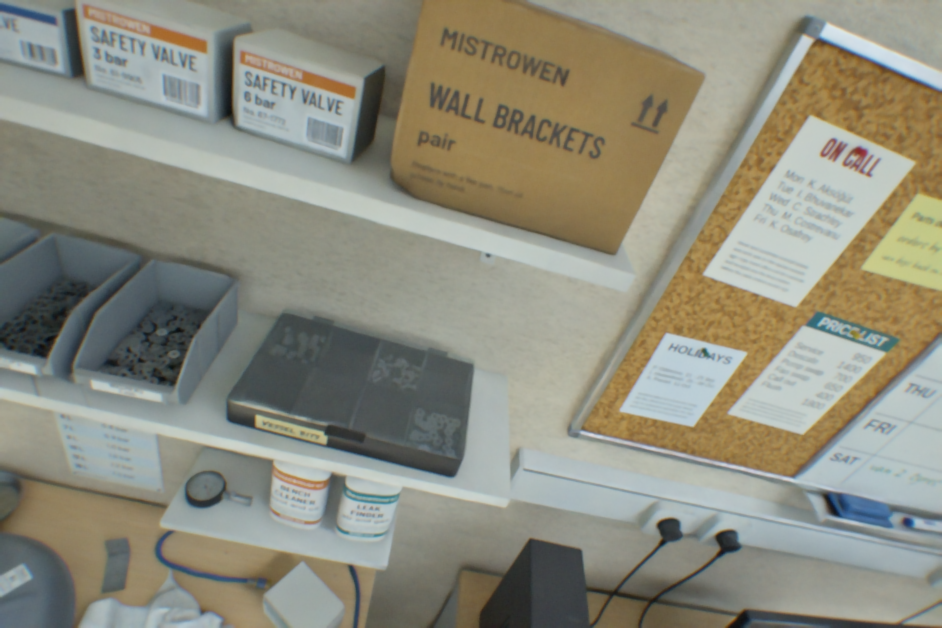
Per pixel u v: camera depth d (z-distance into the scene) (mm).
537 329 706
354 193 371
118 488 963
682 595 1138
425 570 1101
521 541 1021
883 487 874
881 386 735
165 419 532
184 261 659
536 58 332
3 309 549
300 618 843
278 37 396
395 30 496
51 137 567
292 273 665
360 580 984
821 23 463
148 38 360
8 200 615
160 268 619
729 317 671
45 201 614
